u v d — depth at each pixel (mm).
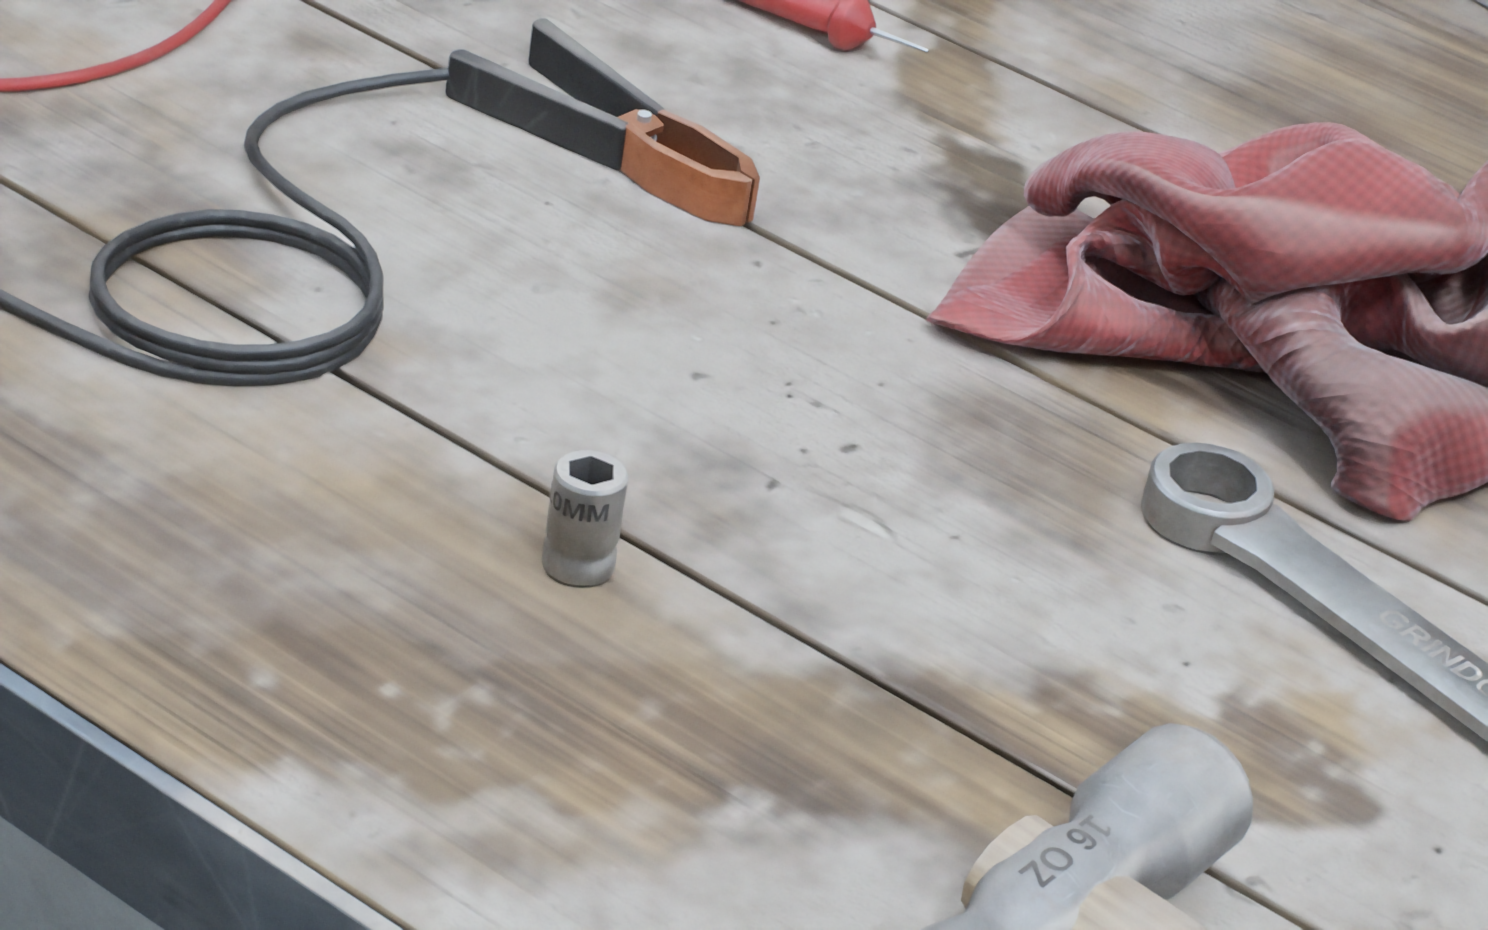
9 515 780
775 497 828
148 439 812
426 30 1000
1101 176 898
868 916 708
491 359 861
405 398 841
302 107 953
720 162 940
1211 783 712
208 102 948
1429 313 860
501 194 929
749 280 910
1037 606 806
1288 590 817
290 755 725
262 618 762
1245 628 810
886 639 787
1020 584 812
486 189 930
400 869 700
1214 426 881
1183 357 894
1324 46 1074
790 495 830
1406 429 848
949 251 936
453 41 997
